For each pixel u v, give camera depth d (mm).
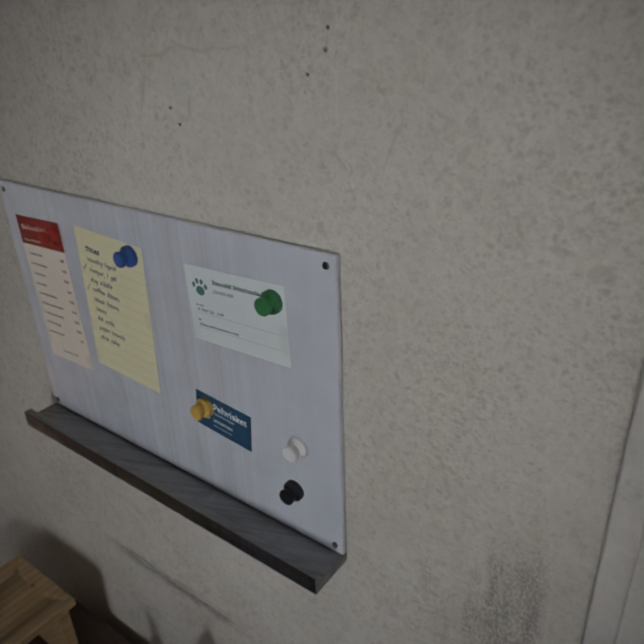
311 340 613
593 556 523
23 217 852
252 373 687
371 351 583
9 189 847
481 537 590
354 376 608
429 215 493
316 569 685
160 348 776
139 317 777
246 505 793
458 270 497
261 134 563
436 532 623
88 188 752
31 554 1423
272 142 559
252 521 768
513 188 445
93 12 632
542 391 493
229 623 967
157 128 640
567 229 434
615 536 483
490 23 413
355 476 663
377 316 563
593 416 475
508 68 417
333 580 759
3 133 818
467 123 447
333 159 527
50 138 759
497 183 451
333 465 665
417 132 473
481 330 505
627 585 493
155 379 809
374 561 698
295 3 492
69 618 1108
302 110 527
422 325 537
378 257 538
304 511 727
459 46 430
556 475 515
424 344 544
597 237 424
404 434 598
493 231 467
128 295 773
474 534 594
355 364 601
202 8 548
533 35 400
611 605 509
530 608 587
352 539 707
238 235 618
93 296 822
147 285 742
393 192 505
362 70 480
